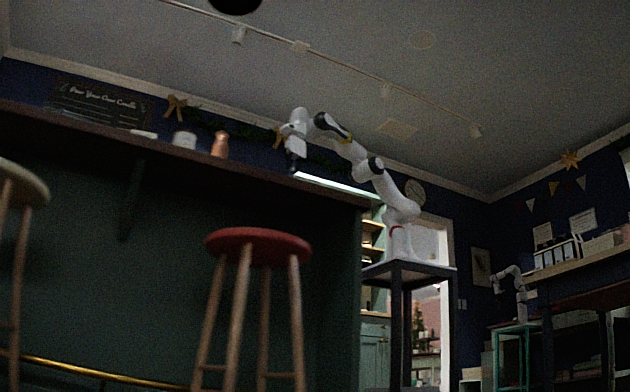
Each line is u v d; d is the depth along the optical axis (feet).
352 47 10.898
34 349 3.708
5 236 3.934
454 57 10.889
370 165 7.657
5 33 9.713
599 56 9.880
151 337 4.403
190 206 5.168
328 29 10.354
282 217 5.659
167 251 4.841
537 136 13.858
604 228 12.859
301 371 3.622
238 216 5.430
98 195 4.649
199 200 5.252
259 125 13.977
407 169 16.381
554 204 15.175
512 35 9.845
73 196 4.492
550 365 6.005
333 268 5.438
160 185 4.961
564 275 6.262
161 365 4.341
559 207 14.923
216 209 5.320
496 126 13.587
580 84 11.093
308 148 14.627
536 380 13.725
